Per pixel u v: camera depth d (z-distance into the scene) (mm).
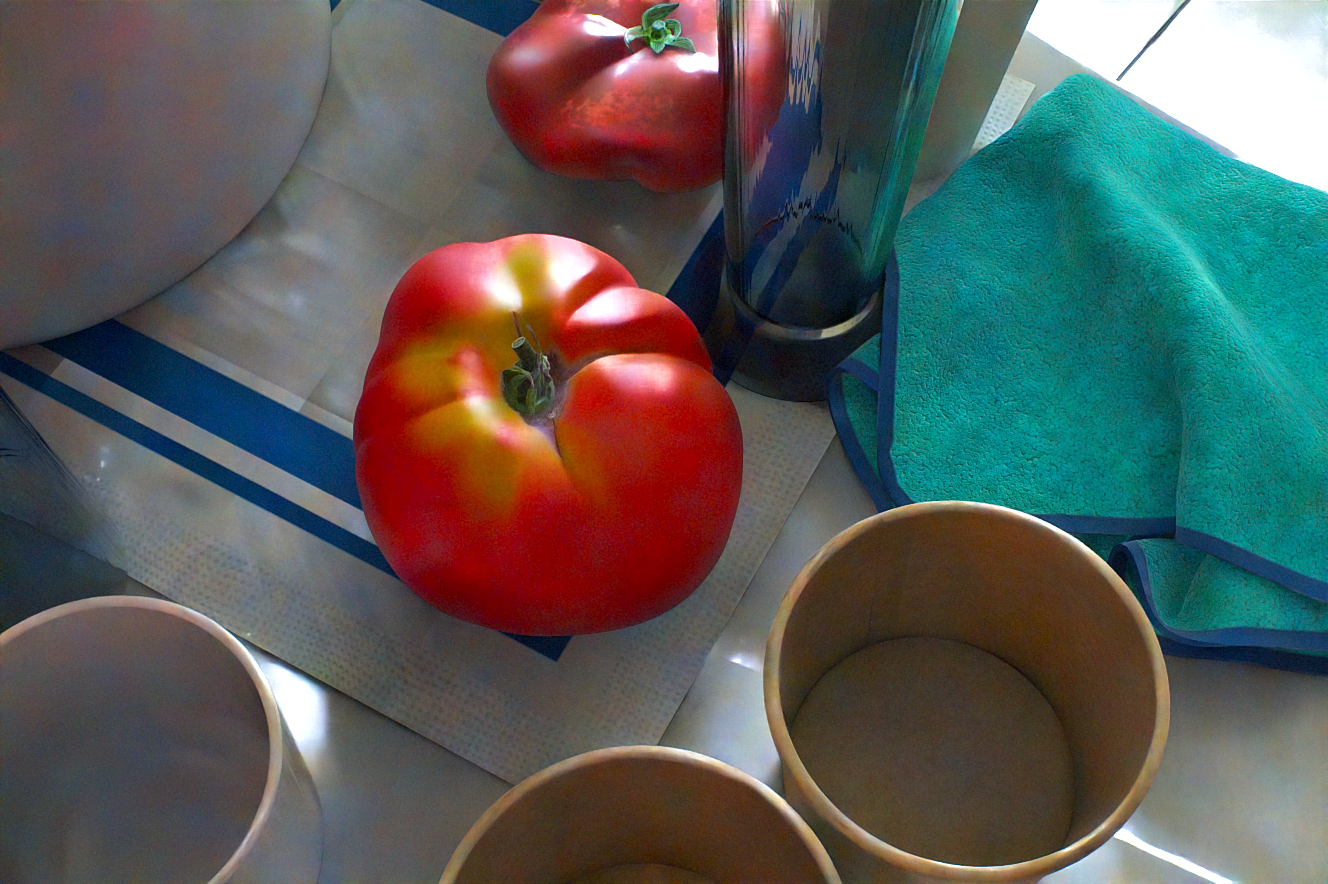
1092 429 552
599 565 492
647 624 540
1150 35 1779
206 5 505
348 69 637
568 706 528
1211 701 531
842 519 558
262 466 565
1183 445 536
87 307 561
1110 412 555
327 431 570
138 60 494
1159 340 550
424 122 626
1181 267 552
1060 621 496
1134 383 560
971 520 479
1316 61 1764
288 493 560
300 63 576
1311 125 1729
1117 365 564
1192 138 606
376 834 512
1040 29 1783
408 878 506
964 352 563
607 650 537
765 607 544
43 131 490
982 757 516
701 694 532
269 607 543
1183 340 542
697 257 601
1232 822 514
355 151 621
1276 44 1774
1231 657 535
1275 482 530
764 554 551
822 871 431
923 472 548
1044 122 590
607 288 527
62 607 444
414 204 611
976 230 583
